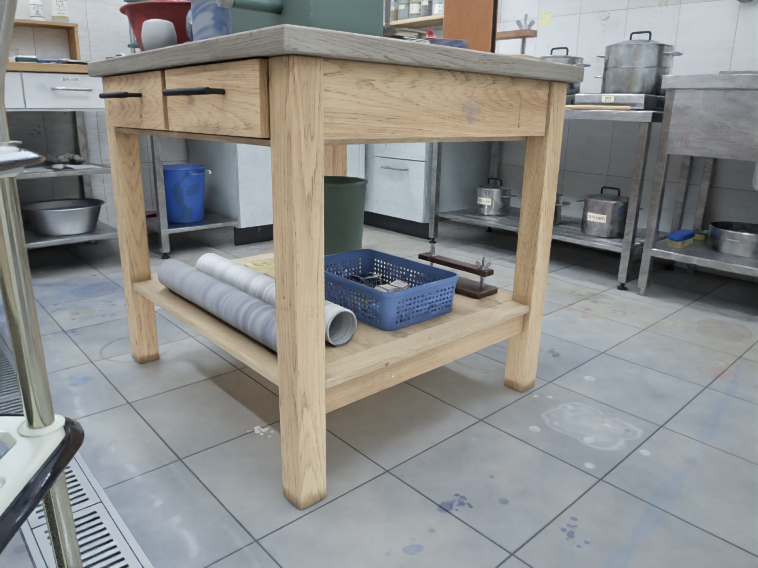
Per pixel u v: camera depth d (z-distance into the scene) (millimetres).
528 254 1355
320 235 887
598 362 1635
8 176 444
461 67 980
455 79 1026
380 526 968
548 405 1386
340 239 1648
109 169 2380
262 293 1254
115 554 921
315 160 848
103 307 1999
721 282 2469
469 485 1081
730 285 2426
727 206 2485
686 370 1589
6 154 411
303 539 934
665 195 2681
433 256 1549
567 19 2880
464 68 987
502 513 1004
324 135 861
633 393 1452
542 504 1029
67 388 1414
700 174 2546
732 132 1892
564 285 2375
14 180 453
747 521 983
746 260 2037
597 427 1290
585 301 2175
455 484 1083
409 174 3109
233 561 882
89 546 901
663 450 1201
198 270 1350
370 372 1065
